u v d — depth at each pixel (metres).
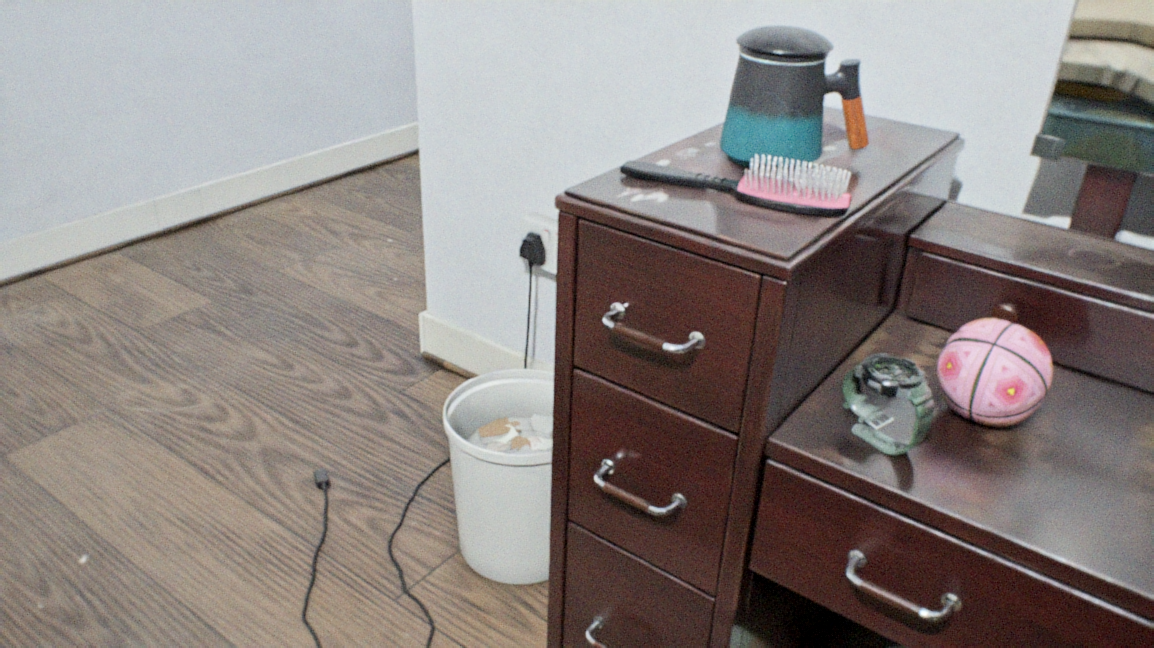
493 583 1.358
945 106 1.128
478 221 1.706
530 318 1.716
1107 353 0.894
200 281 2.201
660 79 1.359
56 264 2.228
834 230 0.780
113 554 1.386
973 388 0.788
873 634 1.295
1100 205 0.973
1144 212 1.040
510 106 1.555
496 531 1.305
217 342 1.950
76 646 1.232
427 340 1.907
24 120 2.093
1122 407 0.861
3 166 2.088
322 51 2.689
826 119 1.065
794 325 0.771
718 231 0.757
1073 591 0.681
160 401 1.748
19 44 2.036
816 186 0.786
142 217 2.382
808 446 0.790
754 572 0.906
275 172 2.671
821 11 1.178
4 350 1.893
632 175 0.860
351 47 2.769
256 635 1.258
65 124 2.169
